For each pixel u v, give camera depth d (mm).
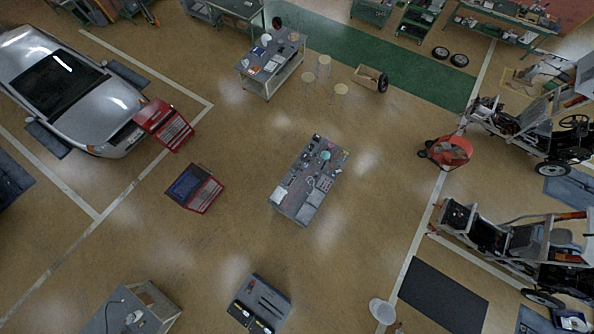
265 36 4364
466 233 3225
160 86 5094
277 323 2757
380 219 3815
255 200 3973
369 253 3594
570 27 5437
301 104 4838
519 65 5272
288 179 3283
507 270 3466
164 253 3623
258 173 4185
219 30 5864
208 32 5847
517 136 3874
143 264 3557
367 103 4834
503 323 3182
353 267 3512
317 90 4995
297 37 4626
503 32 5431
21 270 3529
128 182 4136
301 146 4413
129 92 3981
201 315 3266
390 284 3409
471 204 3252
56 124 3644
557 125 4565
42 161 4335
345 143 4431
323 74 5192
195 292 3390
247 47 5593
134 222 3832
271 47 4540
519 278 3417
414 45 5572
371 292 3368
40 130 4636
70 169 4257
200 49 5583
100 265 3554
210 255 3605
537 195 3957
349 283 3421
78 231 3777
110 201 3989
